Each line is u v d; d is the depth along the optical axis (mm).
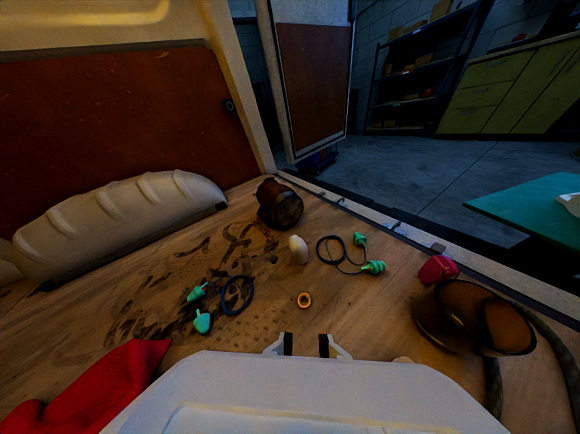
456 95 1857
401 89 2685
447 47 2058
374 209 522
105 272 464
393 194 1407
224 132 683
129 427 56
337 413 65
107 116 481
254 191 712
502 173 1305
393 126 2844
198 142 648
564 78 1314
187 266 405
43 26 359
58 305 395
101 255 501
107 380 233
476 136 1928
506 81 1543
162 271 411
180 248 478
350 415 64
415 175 1583
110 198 471
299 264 332
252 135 731
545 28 1309
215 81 582
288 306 267
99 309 355
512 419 142
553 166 1236
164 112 547
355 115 3592
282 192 372
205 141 660
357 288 266
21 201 469
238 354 102
